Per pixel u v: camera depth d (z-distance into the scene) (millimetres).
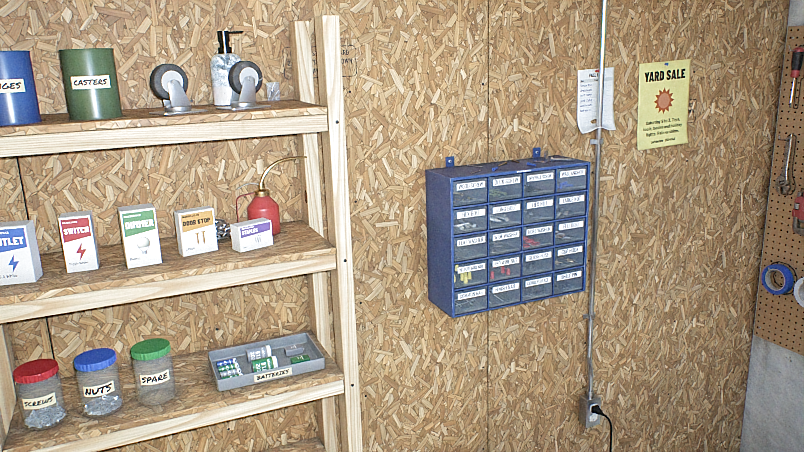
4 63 1229
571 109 2056
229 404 1502
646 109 2171
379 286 1927
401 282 1954
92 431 1393
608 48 2060
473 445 2201
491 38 1892
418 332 2016
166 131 1322
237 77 1437
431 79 1846
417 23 1793
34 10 1439
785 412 2556
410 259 1948
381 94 1798
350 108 1772
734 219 2455
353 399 1629
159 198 1630
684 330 2482
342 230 1516
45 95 1483
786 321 2473
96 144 1277
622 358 2386
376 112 1804
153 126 1312
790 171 2379
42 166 1513
